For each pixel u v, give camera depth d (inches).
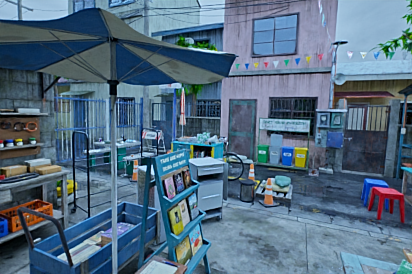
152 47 51.46
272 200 149.31
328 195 170.29
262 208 142.87
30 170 101.22
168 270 59.73
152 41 36.56
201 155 177.23
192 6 473.32
